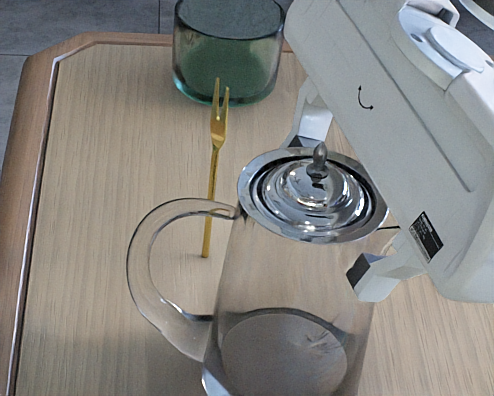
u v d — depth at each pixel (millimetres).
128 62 840
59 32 2319
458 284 434
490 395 605
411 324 645
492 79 480
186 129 777
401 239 477
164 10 2436
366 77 500
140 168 737
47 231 677
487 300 445
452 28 505
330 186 504
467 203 437
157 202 710
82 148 747
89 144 752
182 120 786
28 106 781
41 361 591
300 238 492
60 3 2419
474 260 426
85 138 757
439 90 460
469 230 433
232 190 728
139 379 590
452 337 640
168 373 596
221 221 702
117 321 622
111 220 691
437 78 456
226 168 746
